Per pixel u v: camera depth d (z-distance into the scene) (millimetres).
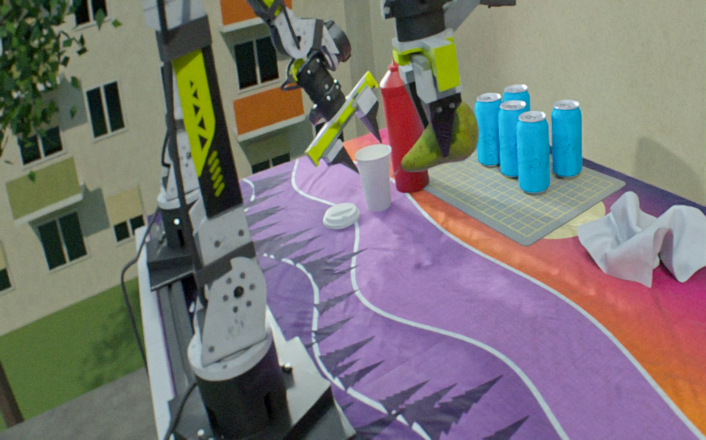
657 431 563
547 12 1349
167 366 654
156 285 738
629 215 835
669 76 1103
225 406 460
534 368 664
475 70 1648
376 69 2217
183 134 790
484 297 799
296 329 738
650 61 1134
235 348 467
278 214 1063
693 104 1071
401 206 1072
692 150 1096
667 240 814
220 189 435
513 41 1478
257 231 1001
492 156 1196
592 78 1277
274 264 894
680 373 636
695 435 552
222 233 446
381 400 621
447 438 571
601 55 1239
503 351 694
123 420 1758
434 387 640
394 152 1099
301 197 1130
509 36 1487
